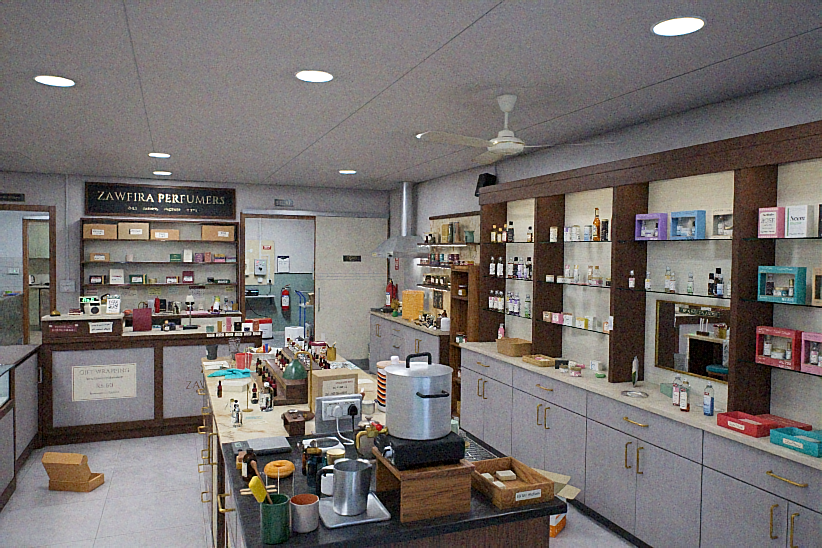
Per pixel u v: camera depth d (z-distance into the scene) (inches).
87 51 105.38
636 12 85.39
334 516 68.40
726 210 126.16
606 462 143.75
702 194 138.62
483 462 80.88
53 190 281.80
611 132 168.26
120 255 292.29
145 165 250.45
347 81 122.10
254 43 100.22
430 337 239.31
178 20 90.51
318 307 326.89
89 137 188.05
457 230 250.36
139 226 287.96
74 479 163.87
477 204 242.60
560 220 186.91
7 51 105.91
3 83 126.80
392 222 337.03
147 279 297.01
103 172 275.64
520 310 205.19
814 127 103.33
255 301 461.40
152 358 212.02
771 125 123.20
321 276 326.86
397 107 143.71
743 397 120.03
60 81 124.06
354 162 234.54
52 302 283.04
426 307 291.09
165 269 299.82
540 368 170.50
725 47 99.34
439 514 68.91
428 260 274.17
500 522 69.76
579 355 180.73
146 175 285.05
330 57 107.02
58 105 145.94
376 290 338.49
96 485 167.24
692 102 135.54
